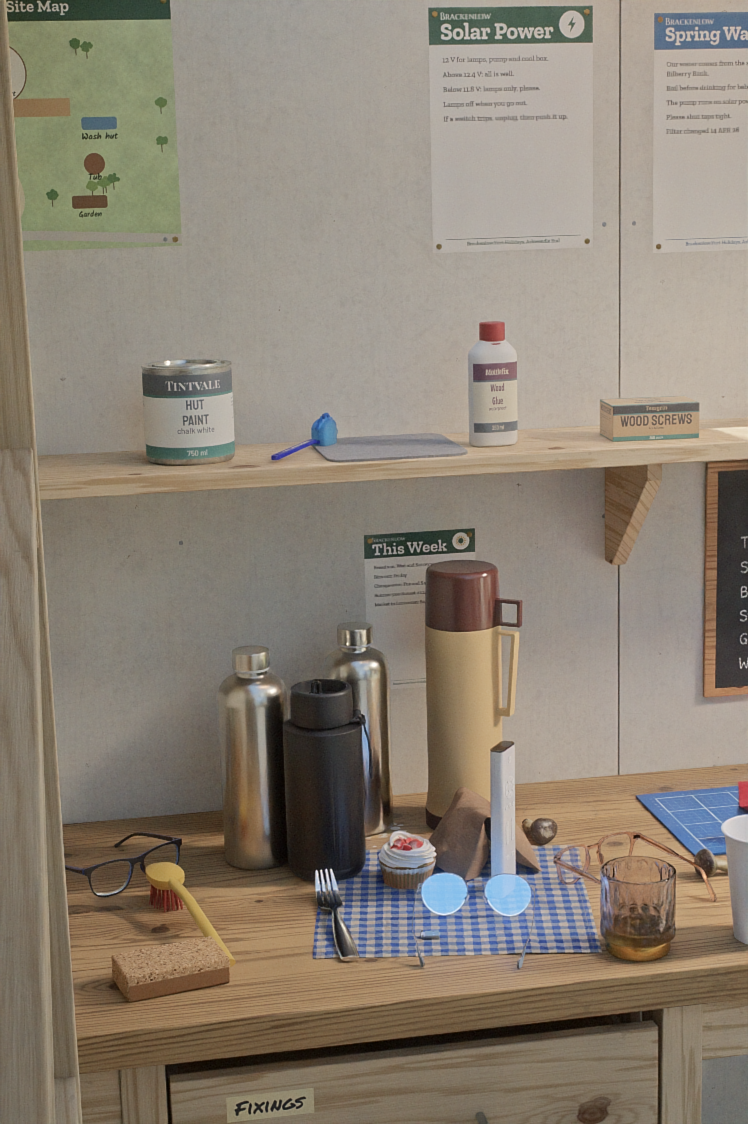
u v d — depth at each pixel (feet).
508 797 6.735
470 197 7.494
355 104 7.331
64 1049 3.363
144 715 7.702
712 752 8.226
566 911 6.657
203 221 7.317
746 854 6.242
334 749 6.861
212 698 7.741
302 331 7.484
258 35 7.206
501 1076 6.238
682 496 7.942
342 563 7.722
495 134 7.459
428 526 7.758
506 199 7.523
